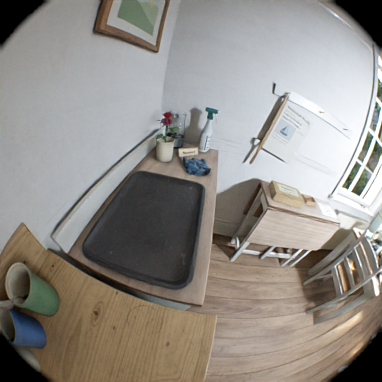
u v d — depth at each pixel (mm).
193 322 217
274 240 954
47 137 215
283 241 948
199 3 384
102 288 235
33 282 116
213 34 536
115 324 182
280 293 1000
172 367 131
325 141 751
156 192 551
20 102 108
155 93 717
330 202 1024
